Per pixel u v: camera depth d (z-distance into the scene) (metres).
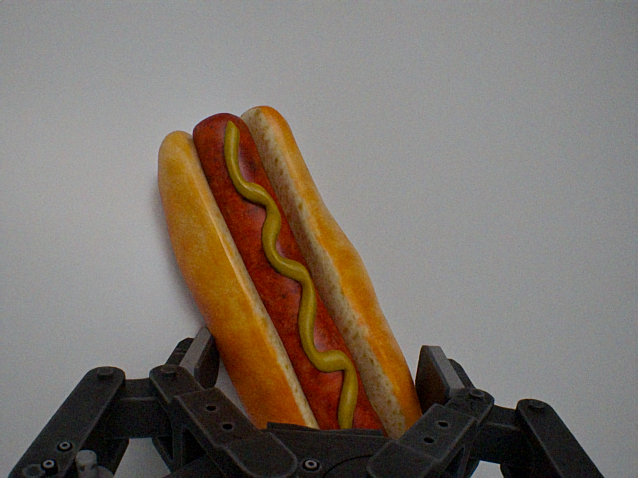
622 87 0.342
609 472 0.266
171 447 0.132
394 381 0.170
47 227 0.178
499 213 0.265
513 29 0.302
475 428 0.124
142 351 0.184
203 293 0.166
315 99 0.234
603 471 0.264
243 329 0.160
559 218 0.283
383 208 0.237
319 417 0.165
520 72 0.295
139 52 0.205
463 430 0.114
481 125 0.272
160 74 0.207
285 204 0.177
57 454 0.093
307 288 0.163
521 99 0.290
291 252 0.169
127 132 0.197
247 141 0.170
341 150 0.234
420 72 0.262
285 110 0.226
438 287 0.240
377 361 0.170
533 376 0.254
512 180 0.273
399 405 0.171
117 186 0.191
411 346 0.228
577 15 0.338
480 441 0.138
